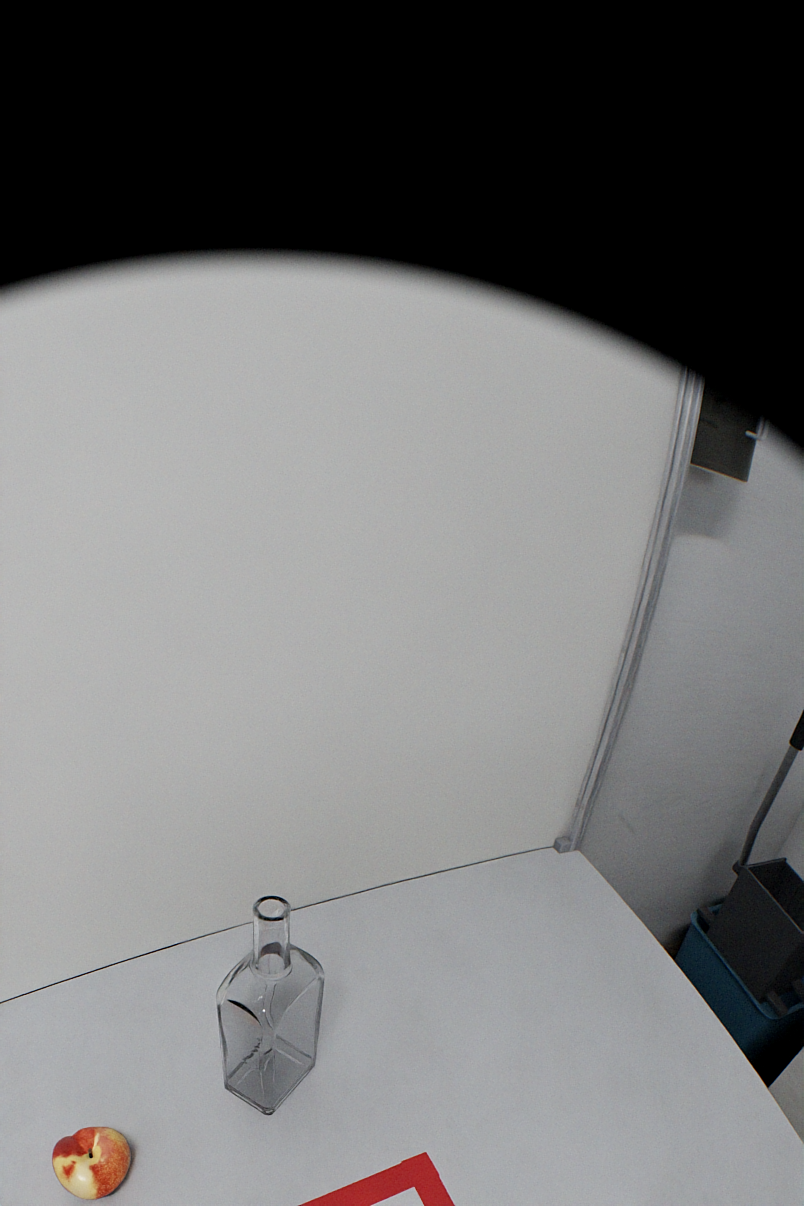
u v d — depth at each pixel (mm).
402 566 574
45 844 713
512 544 573
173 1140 775
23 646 528
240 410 401
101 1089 807
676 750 1153
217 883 852
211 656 604
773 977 1298
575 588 636
